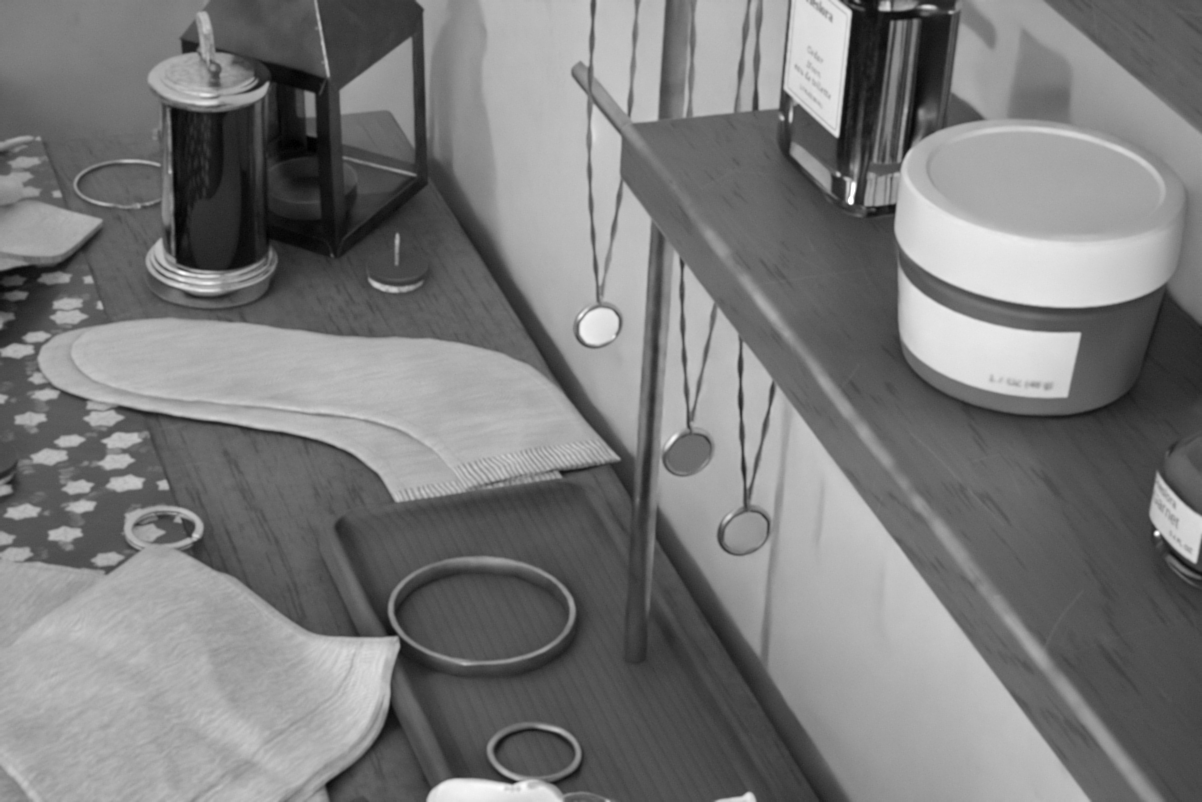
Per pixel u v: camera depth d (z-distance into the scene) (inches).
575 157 45.54
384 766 36.82
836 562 36.76
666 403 42.66
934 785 34.56
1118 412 25.16
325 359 45.74
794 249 27.64
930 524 23.51
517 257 49.59
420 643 38.73
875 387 25.34
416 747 36.66
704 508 41.58
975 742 33.21
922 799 34.98
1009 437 24.68
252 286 47.50
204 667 36.98
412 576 39.76
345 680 38.03
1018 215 24.31
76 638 36.95
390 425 44.07
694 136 29.82
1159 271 24.45
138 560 39.20
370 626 38.52
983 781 33.13
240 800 35.31
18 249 48.16
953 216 24.19
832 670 37.39
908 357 25.55
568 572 40.44
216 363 45.42
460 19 51.25
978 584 22.74
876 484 24.49
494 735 36.84
